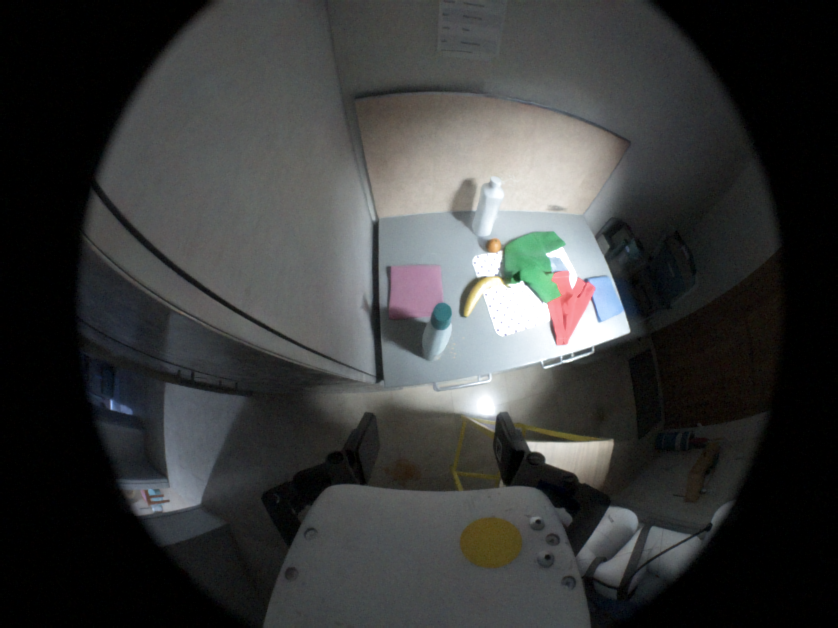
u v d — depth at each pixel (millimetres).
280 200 181
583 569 134
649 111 302
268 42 77
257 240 146
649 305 1455
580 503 57
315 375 303
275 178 166
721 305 644
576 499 60
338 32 211
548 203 766
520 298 655
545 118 439
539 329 622
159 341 103
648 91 239
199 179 70
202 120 55
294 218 214
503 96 396
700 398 771
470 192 703
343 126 388
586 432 1248
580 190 692
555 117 430
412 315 620
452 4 185
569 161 571
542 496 58
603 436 1220
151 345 111
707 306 795
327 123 292
